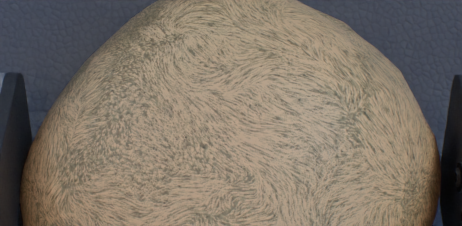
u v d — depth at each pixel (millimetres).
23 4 184
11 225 152
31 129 183
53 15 183
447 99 181
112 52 154
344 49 149
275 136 143
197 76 146
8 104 152
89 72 154
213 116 144
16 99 156
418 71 182
